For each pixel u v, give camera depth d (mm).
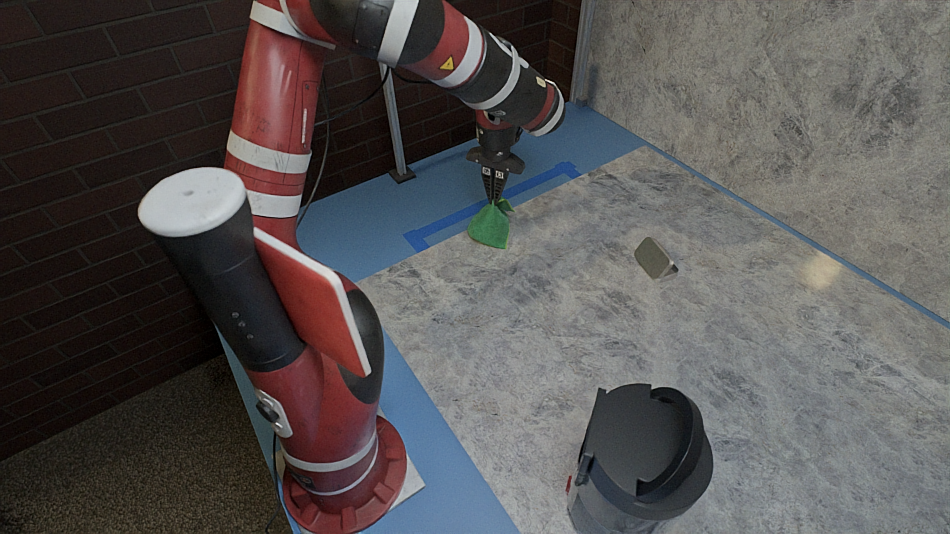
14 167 1192
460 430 901
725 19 1168
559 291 1122
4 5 1019
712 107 1294
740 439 879
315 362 584
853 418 901
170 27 1202
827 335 1026
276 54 614
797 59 1074
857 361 982
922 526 777
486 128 968
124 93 1230
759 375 965
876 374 961
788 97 1123
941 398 924
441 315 1083
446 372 985
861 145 1041
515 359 1002
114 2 1115
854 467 841
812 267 1156
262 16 590
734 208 1305
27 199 1247
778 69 1115
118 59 1182
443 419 918
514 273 1163
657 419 633
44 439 1698
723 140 1308
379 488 802
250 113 627
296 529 794
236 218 408
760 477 833
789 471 839
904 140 974
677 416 635
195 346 1829
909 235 1037
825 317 1057
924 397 926
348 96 1578
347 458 683
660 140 1485
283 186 666
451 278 1156
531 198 1353
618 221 1280
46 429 1679
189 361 1855
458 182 1409
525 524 791
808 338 1021
